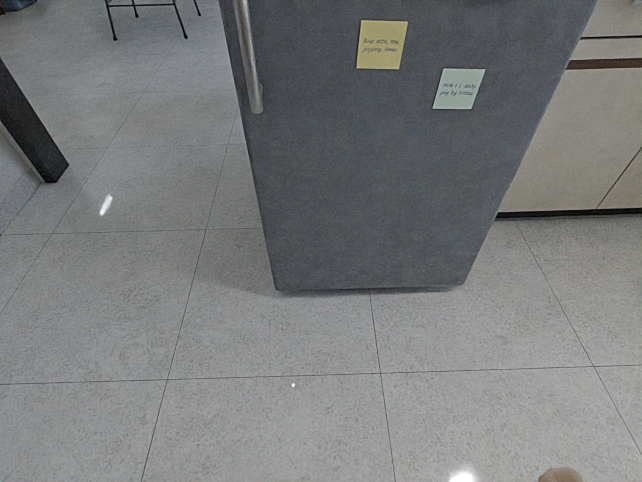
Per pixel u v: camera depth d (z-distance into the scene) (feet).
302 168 2.636
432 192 2.837
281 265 3.469
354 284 3.733
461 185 2.793
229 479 2.846
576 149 3.741
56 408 3.226
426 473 2.853
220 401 3.246
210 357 3.525
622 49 3.021
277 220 3.021
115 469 2.903
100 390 3.327
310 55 2.058
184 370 3.442
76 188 5.294
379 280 3.692
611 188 4.153
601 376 3.341
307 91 2.213
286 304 3.915
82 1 11.567
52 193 5.226
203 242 4.541
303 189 2.782
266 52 2.040
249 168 5.550
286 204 2.891
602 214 4.733
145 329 3.740
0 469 2.914
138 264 4.320
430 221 3.076
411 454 2.943
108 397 3.284
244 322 3.777
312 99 2.251
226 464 2.916
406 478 2.833
